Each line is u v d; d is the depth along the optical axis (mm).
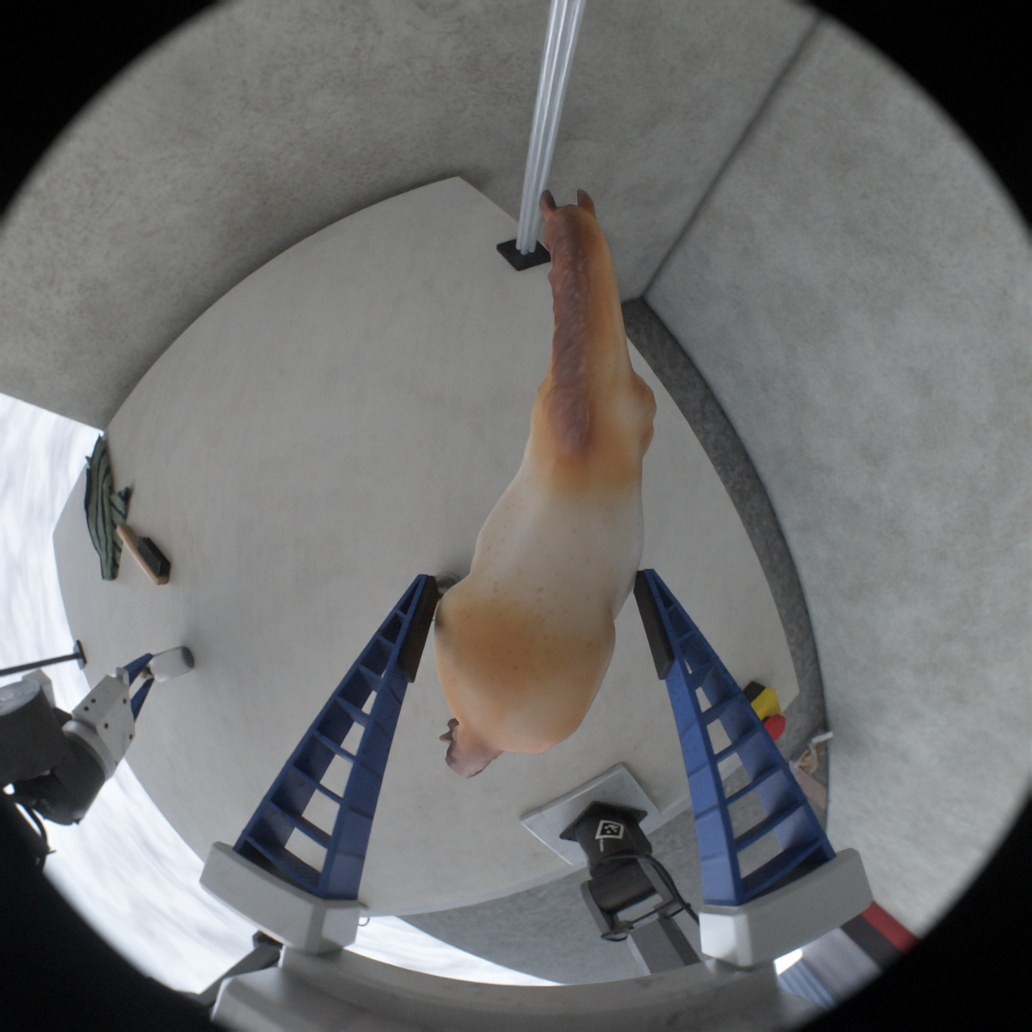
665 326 1374
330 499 338
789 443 1064
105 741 80
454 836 303
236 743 289
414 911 271
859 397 646
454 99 241
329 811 291
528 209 294
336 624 325
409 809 304
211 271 313
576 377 78
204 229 229
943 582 439
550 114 154
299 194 301
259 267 389
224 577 316
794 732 1226
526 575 80
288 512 332
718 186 610
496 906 991
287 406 343
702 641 66
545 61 91
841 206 300
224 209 226
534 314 378
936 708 399
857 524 847
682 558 361
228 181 185
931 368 323
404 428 352
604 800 311
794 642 1274
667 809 326
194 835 228
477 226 391
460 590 84
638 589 90
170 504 315
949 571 410
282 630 318
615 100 288
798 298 673
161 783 240
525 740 77
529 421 363
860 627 925
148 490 311
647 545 359
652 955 81
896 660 689
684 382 1346
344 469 342
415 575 338
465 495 350
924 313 265
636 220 776
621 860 213
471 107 269
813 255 510
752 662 356
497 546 88
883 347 464
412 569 338
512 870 299
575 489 84
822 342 686
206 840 233
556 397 81
